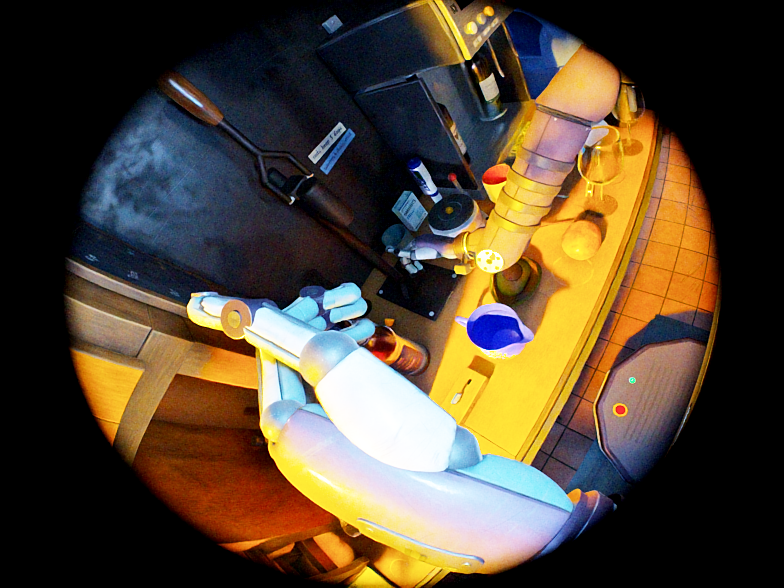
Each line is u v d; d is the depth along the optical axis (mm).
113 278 228
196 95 307
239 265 609
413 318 732
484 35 414
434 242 598
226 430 646
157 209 466
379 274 871
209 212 532
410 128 653
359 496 75
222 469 512
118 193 413
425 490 72
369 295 852
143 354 211
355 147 709
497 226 422
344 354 95
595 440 1054
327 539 571
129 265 295
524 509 67
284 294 710
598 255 561
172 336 225
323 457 81
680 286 1114
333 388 88
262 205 601
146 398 221
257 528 412
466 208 686
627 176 595
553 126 307
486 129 856
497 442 507
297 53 528
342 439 83
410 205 814
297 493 562
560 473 1063
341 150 684
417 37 413
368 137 724
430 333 687
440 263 768
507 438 501
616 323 1210
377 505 73
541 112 313
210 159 500
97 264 230
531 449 495
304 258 716
